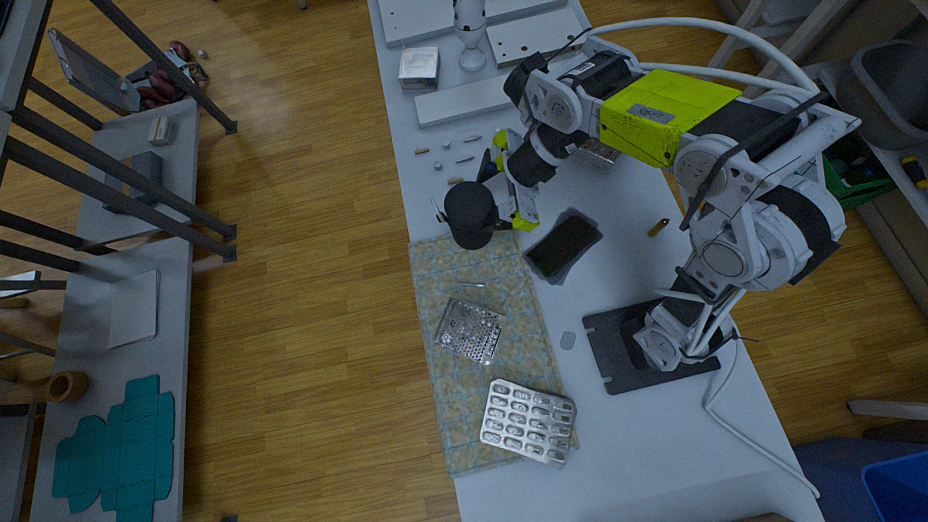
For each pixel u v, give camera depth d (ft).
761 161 0.697
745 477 1.587
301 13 6.714
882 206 4.185
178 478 3.639
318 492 4.054
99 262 4.590
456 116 2.349
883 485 3.381
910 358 3.866
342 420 4.280
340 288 4.830
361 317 4.669
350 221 5.148
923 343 3.899
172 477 3.643
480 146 2.298
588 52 1.173
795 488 1.554
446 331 1.804
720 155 0.721
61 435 3.903
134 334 4.175
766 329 4.119
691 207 0.860
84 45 7.116
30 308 5.241
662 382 1.720
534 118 1.261
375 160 5.445
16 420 4.013
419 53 2.454
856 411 3.683
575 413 1.672
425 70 2.412
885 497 3.364
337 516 3.956
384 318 4.633
